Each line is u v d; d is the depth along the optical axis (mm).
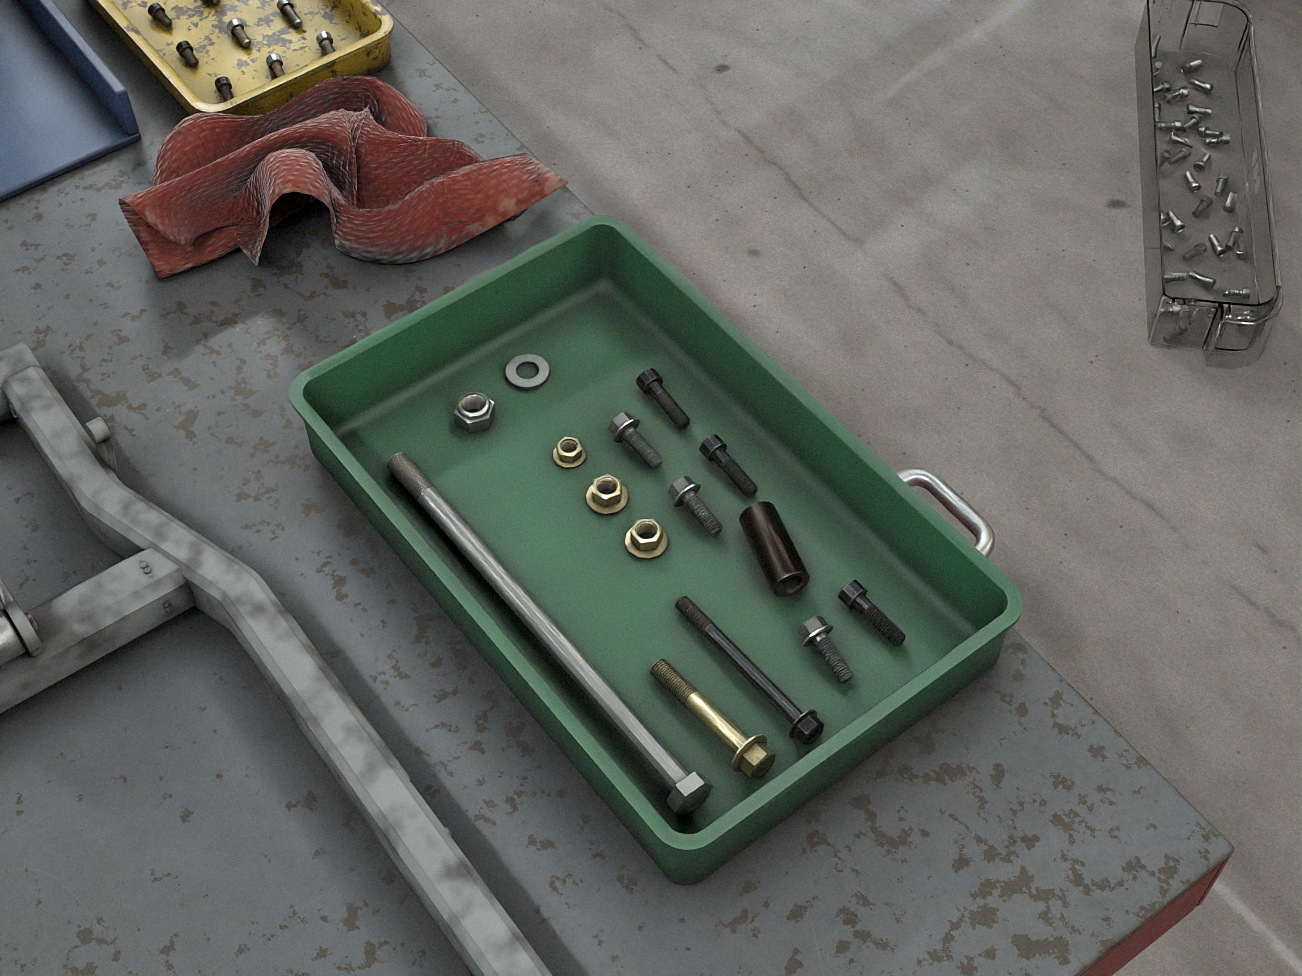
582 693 829
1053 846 784
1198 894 804
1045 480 1596
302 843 786
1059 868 778
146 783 804
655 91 1918
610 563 873
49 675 817
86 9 1141
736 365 912
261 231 995
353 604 863
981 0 2011
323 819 793
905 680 833
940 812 794
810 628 832
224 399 942
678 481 884
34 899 770
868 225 1793
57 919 765
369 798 754
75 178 1045
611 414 931
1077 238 1781
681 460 912
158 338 968
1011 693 831
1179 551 1548
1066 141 1868
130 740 818
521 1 2012
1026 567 1539
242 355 961
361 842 786
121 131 1061
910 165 1846
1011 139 1870
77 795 801
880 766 809
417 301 984
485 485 903
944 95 1912
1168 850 783
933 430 1631
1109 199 1815
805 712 802
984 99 1908
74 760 812
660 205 1811
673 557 875
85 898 771
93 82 1065
